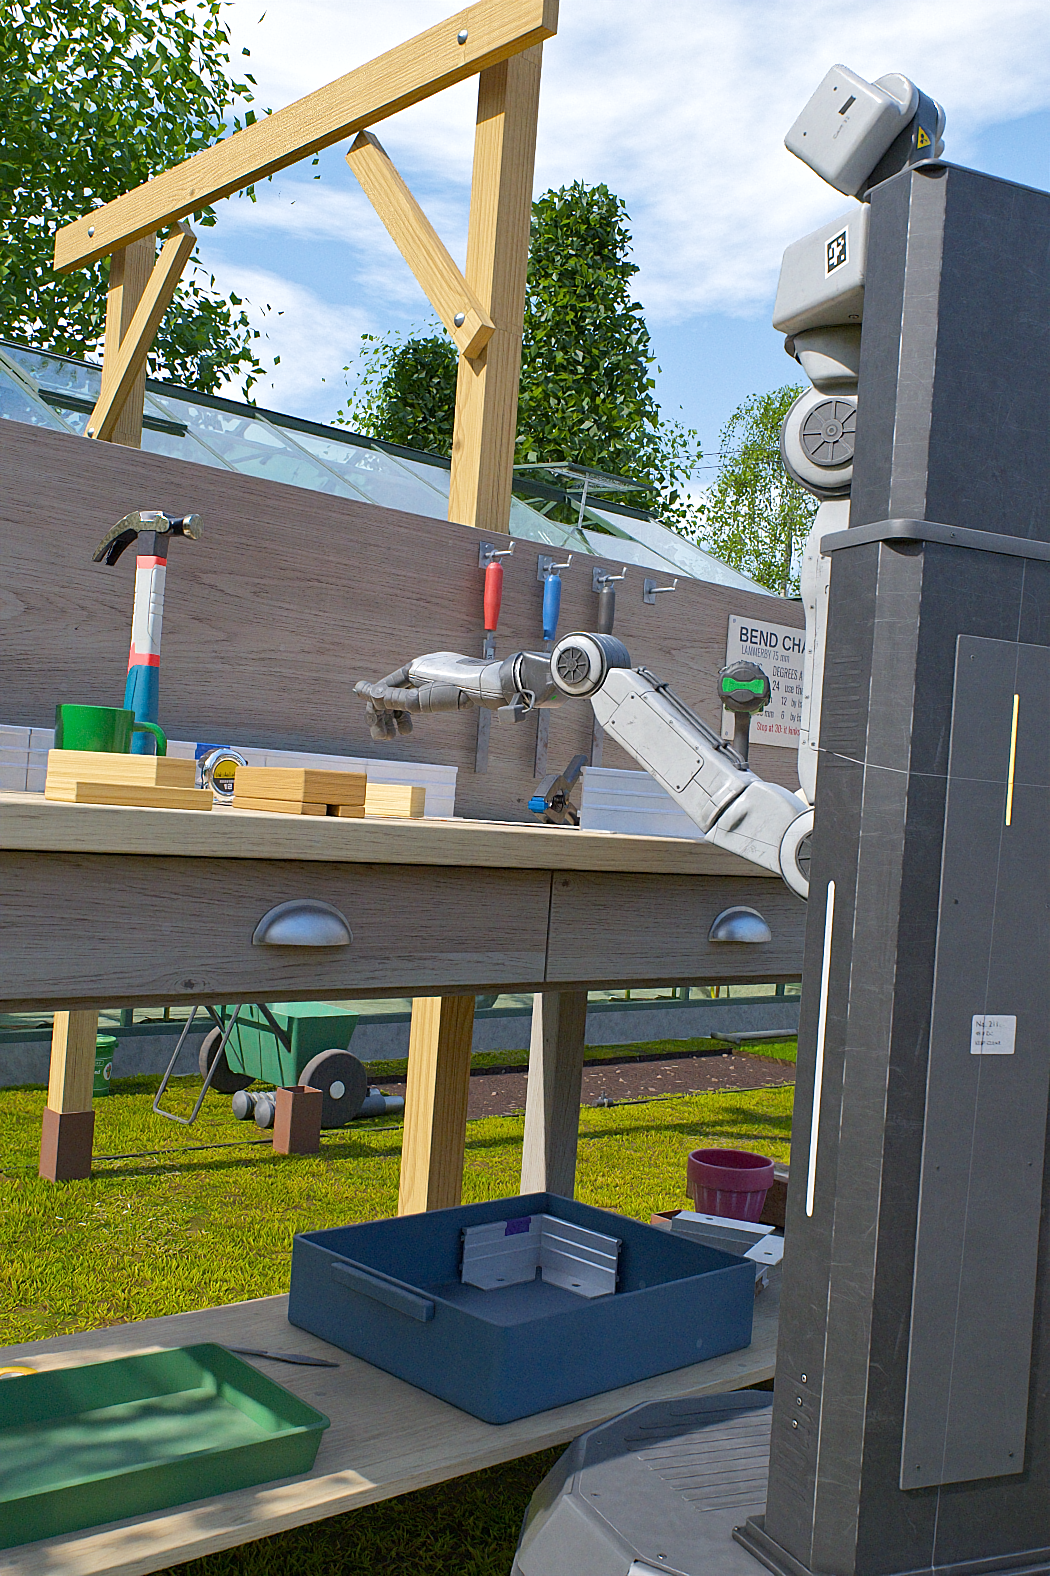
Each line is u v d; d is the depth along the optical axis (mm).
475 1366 1665
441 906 1430
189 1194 3266
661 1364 1828
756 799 1506
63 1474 1452
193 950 1255
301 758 2007
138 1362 1643
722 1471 1448
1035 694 1276
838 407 1454
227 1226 3034
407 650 2201
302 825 1287
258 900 1295
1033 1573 1282
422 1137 2345
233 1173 3451
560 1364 1705
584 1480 1410
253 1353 1798
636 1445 1493
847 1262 1229
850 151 1437
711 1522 1343
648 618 2536
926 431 1249
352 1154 3728
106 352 3332
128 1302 2555
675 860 1601
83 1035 3298
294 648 2072
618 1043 5884
